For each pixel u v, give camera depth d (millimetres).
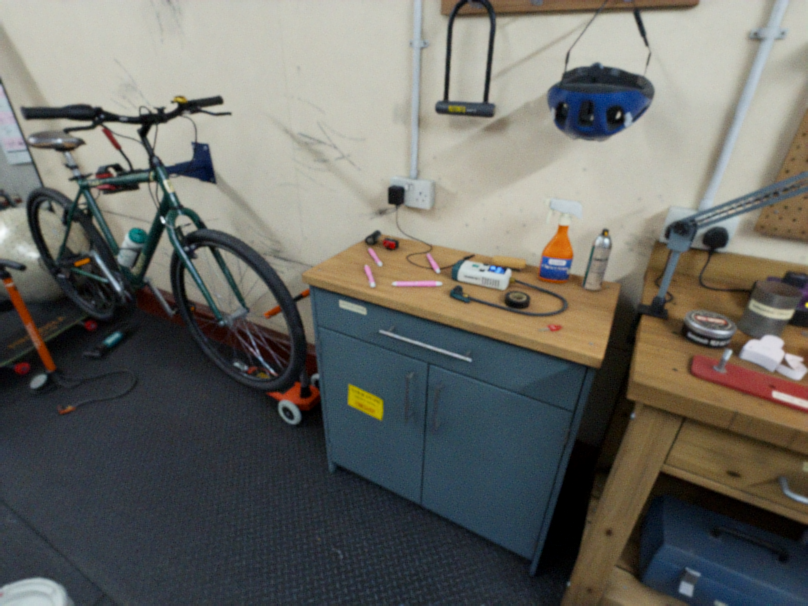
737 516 1239
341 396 1387
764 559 974
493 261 1230
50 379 2039
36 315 2603
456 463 1256
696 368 750
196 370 2162
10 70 2298
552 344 912
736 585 951
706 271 1091
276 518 1466
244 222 1910
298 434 1799
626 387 1226
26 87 2294
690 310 946
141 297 2606
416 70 1231
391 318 1132
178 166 1750
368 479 1599
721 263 1068
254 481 1594
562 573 1320
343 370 1324
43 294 2409
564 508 1515
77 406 1925
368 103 1372
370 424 1377
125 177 1458
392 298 1079
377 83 1328
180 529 1426
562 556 1366
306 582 1286
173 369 2166
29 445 1727
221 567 1321
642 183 1098
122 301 1785
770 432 660
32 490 1547
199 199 1993
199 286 1431
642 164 1080
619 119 865
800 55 867
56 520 1448
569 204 1071
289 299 1329
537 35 1071
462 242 1423
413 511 1496
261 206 1813
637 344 829
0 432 1785
